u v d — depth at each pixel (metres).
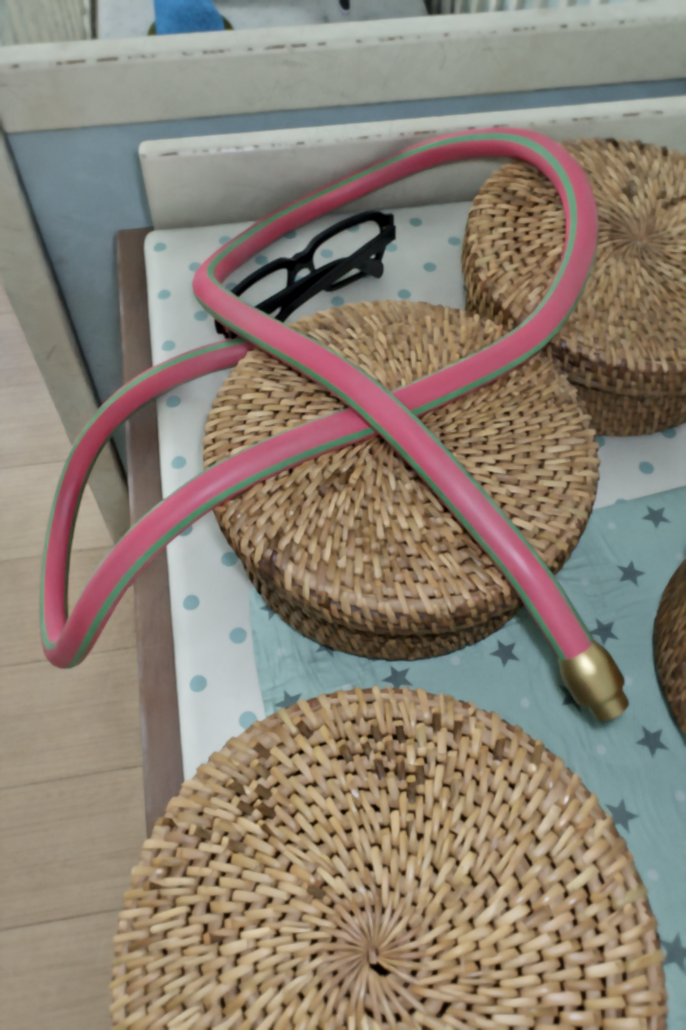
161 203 0.585
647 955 0.281
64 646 0.408
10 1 0.872
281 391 0.420
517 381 0.427
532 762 0.314
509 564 0.350
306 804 0.317
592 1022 0.272
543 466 0.397
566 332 0.448
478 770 0.314
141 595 0.474
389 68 0.647
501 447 0.403
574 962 0.281
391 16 1.443
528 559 0.349
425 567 0.369
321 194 0.583
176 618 0.446
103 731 1.298
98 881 1.190
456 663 0.433
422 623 0.366
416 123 0.576
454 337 0.441
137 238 0.619
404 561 0.366
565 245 0.455
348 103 0.666
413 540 0.372
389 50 0.634
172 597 0.453
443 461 0.360
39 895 1.179
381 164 0.575
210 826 0.316
